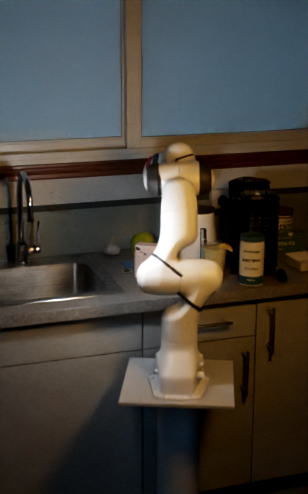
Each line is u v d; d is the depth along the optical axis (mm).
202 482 3207
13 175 3280
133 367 2878
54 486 3016
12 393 2884
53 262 3313
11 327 2827
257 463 3265
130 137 3424
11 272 3242
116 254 3427
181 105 3470
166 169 2779
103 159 3395
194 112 3494
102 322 2925
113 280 3102
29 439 2943
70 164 3343
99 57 3353
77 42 3313
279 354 3180
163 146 3477
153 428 3086
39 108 3327
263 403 3209
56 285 3306
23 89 3291
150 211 3507
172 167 2782
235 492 3345
